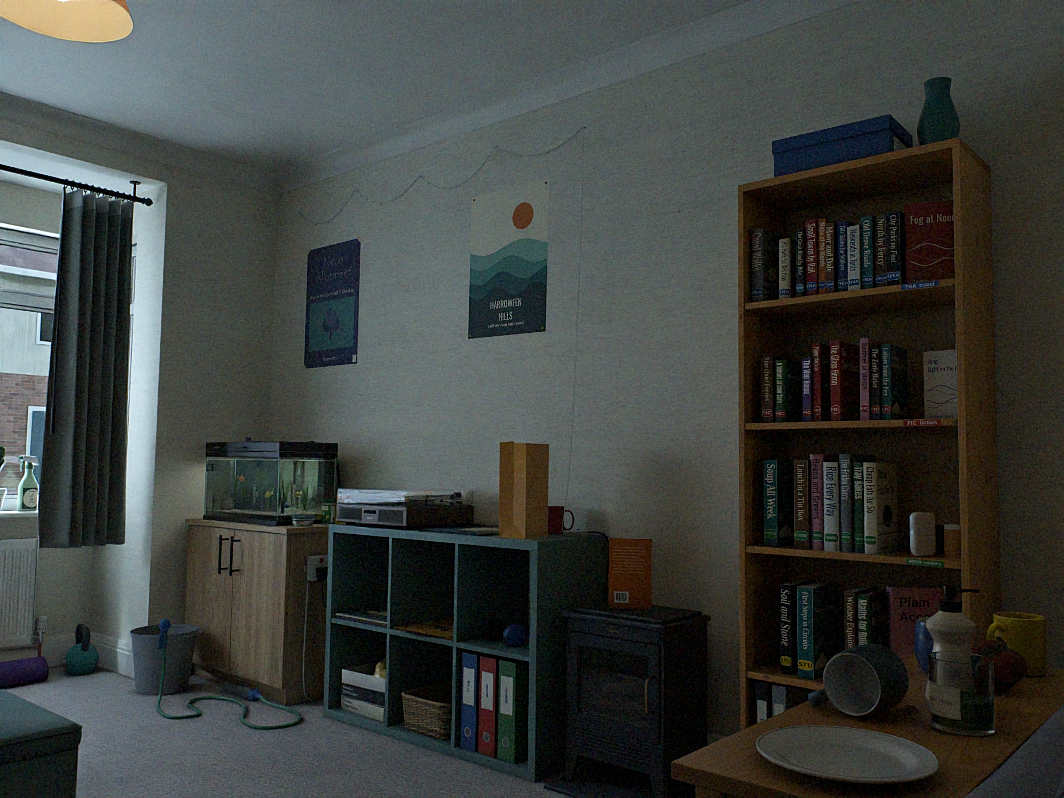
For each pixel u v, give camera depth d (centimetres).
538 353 343.1
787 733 111.0
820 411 241.6
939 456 243.3
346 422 417.7
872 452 255.1
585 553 303.3
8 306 433.5
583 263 331.5
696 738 270.5
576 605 298.5
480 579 316.1
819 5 276.2
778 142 254.0
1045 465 229.0
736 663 281.1
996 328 238.5
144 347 427.0
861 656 123.4
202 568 408.3
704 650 276.0
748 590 249.5
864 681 131.4
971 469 215.7
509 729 289.8
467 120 374.9
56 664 432.0
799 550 238.9
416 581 339.5
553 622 289.2
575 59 326.9
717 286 294.1
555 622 289.9
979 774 102.0
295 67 336.5
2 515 409.3
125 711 354.2
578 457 327.2
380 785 275.4
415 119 385.3
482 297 364.3
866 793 95.4
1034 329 232.6
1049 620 226.2
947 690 118.2
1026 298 234.3
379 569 370.5
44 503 390.3
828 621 245.5
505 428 351.8
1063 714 105.8
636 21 298.7
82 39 242.0
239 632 385.2
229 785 274.1
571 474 328.8
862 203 261.7
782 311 256.4
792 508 254.6
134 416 429.1
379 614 346.4
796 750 107.3
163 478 415.8
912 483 247.4
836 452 261.9
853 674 132.6
